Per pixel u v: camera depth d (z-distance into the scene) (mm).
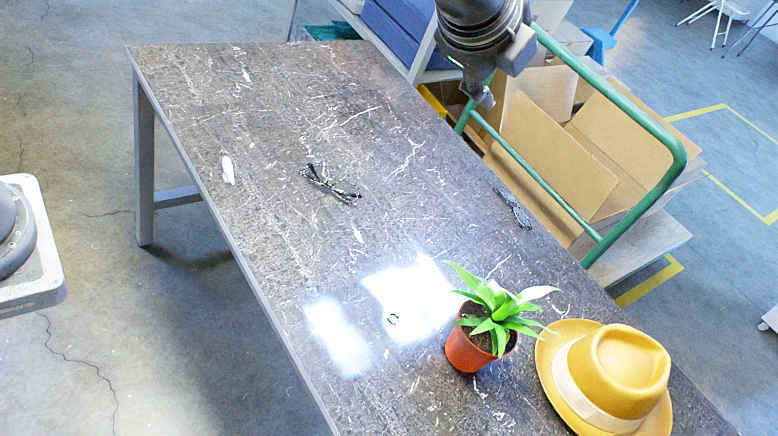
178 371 1425
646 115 1263
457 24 384
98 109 2008
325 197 1045
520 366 915
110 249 1612
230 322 1576
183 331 1508
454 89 2619
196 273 1654
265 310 878
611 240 1479
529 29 406
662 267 2547
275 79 1274
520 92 1671
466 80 488
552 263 1142
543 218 1791
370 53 1532
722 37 6330
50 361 1337
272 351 1557
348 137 1211
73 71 2107
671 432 928
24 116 1862
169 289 1585
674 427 938
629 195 2006
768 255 2981
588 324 1031
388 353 843
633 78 4288
